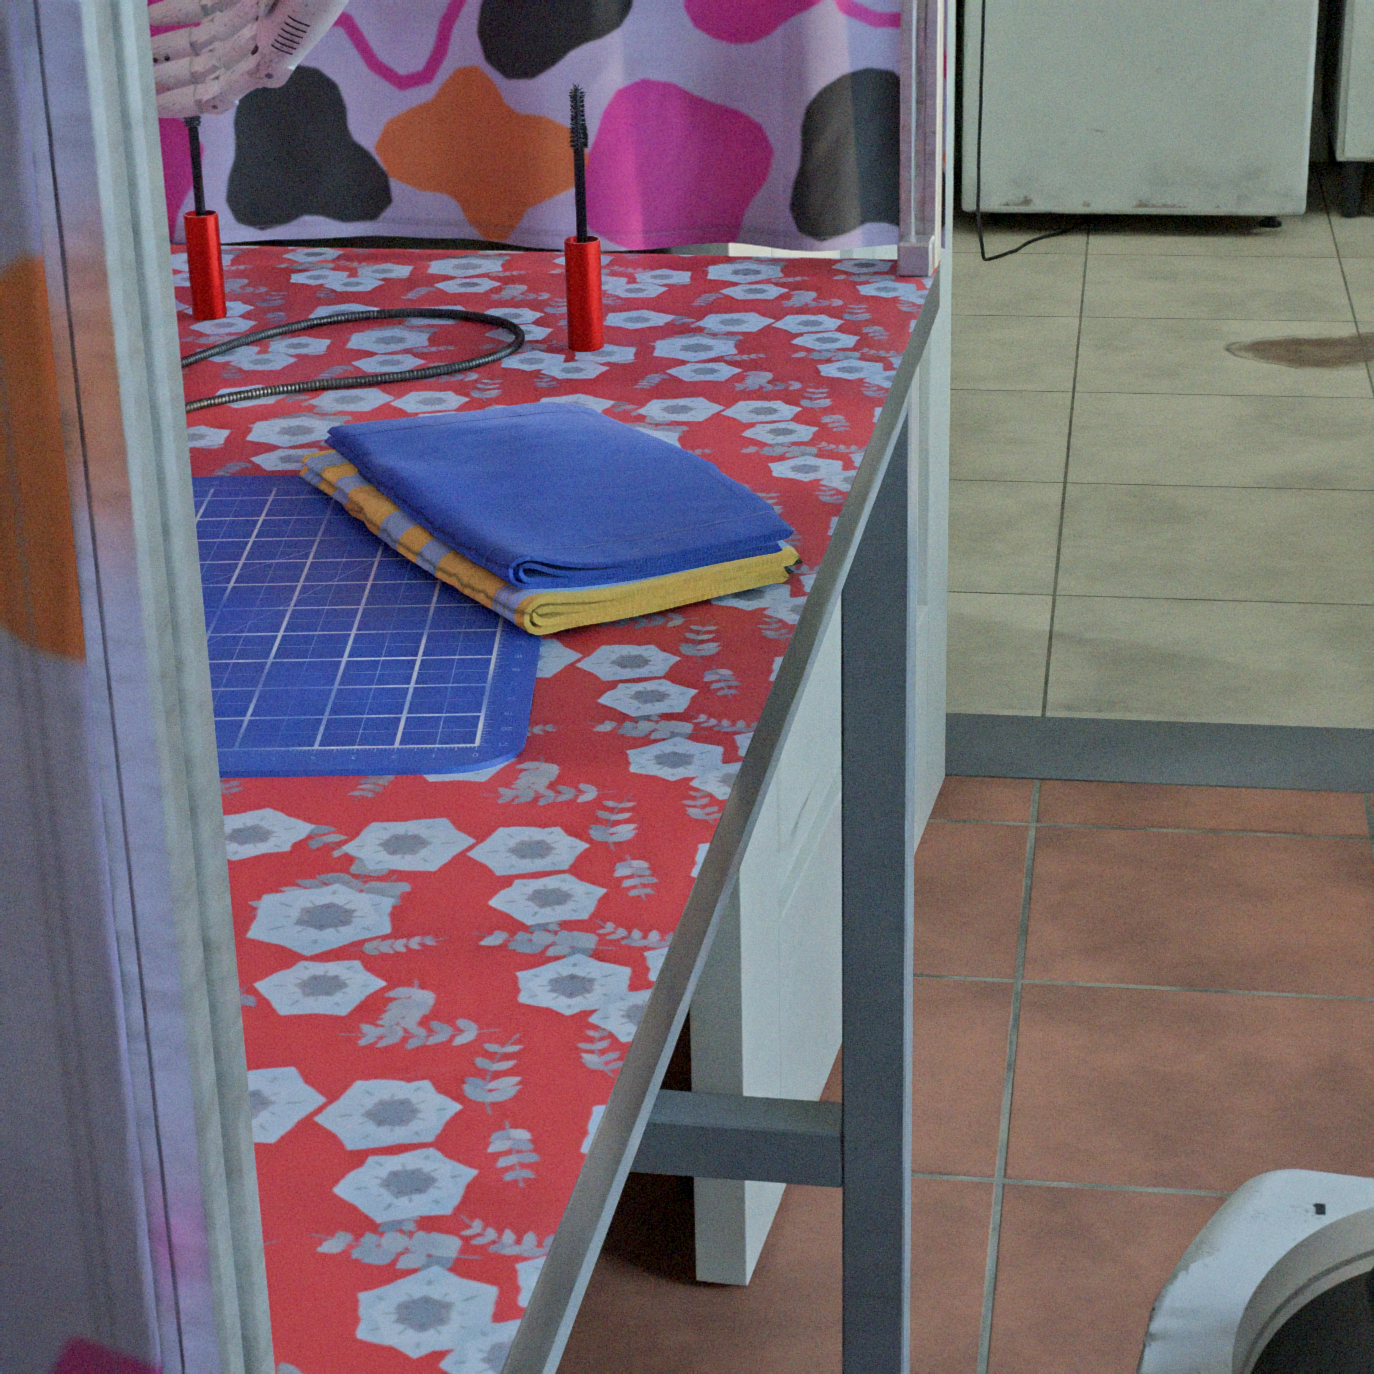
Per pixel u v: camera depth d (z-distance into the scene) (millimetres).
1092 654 2915
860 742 1534
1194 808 2557
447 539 1008
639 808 841
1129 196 4606
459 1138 668
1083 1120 2057
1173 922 2348
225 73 1274
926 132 1430
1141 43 4511
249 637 974
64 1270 386
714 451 1171
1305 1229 1239
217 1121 399
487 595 980
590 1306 1853
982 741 2705
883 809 1547
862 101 1474
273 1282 614
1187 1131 2040
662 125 1490
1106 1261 1888
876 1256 1658
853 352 1309
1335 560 3164
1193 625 2986
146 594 363
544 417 1147
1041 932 2336
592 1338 1820
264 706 915
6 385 334
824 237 1494
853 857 1562
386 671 942
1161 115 4549
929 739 2498
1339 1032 2169
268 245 2446
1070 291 4320
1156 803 2569
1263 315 4162
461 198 1535
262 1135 671
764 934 1829
